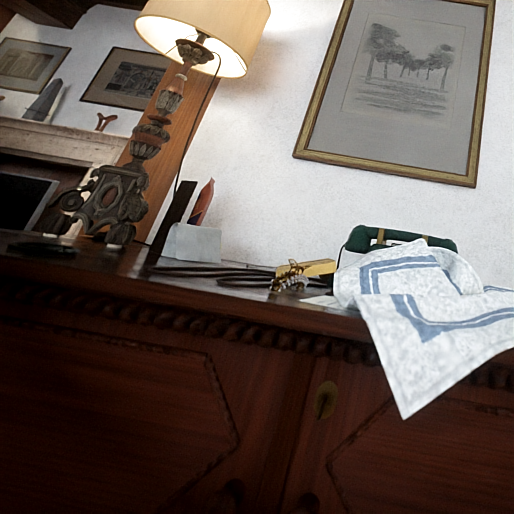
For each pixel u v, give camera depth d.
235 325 0.380
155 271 0.449
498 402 0.397
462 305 0.463
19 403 0.377
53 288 0.392
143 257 0.610
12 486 0.351
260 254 0.925
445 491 0.362
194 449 0.368
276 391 0.392
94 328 0.409
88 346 0.399
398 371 0.341
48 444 0.364
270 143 1.047
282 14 1.238
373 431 0.379
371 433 0.379
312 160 1.020
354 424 0.384
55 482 0.353
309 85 1.130
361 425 0.381
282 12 1.242
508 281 0.923
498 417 0.389
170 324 0.383
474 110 1.100
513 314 0.460
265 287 0.497
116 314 0.383
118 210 0.737
